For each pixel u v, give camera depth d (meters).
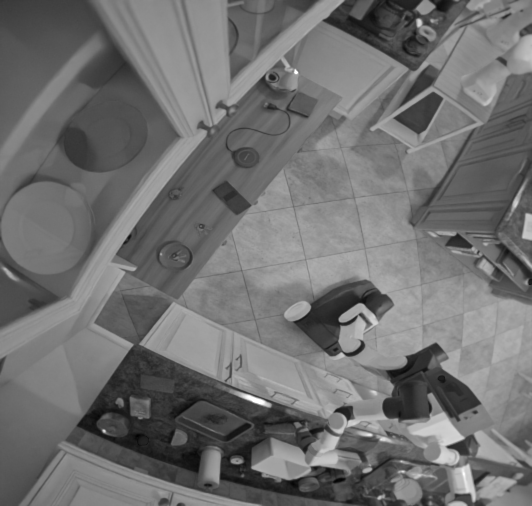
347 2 0.849
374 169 1.870
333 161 1.854
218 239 1.060
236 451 1.189
